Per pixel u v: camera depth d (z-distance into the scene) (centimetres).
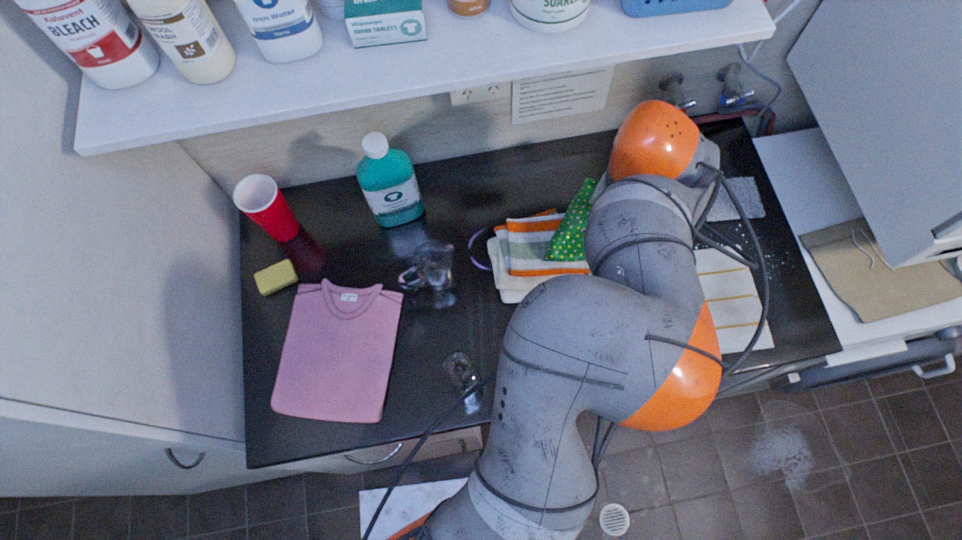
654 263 62.3
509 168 127.3
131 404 77.1
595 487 60.2
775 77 123.4
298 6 67.0
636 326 52.7
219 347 107.7
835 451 186.4
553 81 110.6
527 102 115.2
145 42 71.5
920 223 89.1
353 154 121.0
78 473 98.4
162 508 186.1
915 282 117.8
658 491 183.5
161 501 186.9
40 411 60.9
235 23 77.3
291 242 122.0
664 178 70.3
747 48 112.4
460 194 125.1
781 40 111.9
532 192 124.8
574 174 126.2
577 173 126.2
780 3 102.0
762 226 119.9
